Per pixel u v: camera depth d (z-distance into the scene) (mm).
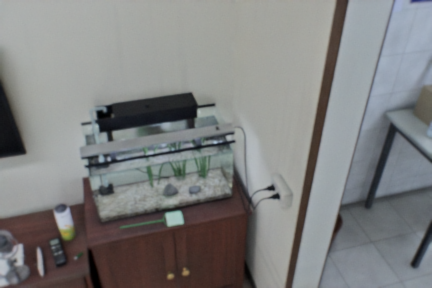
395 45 2215
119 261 1945
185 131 1798
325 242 1641
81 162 2121
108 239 1827
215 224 1960
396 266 2546
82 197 2261
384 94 2408
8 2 1587
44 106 1882
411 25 2165
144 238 1885
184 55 1918
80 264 1936
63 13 1665
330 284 2446
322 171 1380
